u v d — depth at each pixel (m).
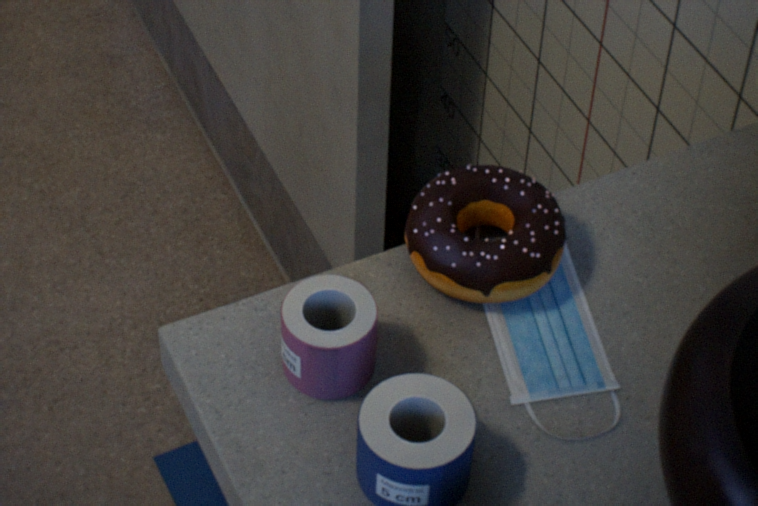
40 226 2.240
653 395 0.915
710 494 0.741
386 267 0.991
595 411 0.907
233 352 0.941
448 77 1.835
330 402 0.913
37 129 2.389
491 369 0.931
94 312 2.122
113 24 2.574
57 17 2.588
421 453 0.827
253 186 2.165
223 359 0.937
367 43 1.601
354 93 1.652
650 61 1.382
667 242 1.006
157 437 1.971
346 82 1.666
